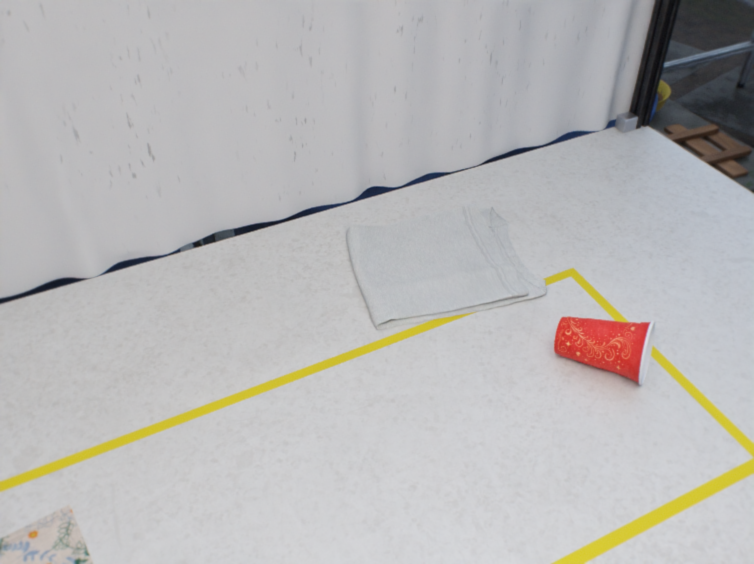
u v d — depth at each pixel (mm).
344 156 1150
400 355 941
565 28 1198
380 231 1123
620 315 989
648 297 1016
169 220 1080
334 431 851
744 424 849
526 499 780
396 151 1189
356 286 1044
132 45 910
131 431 857
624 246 1102
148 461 825
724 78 3475
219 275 1068
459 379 908
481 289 1020
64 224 1006
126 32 897
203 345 961
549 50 1214
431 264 1065
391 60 1086
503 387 897
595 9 1208
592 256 1086
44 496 793
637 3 1249
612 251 1094
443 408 874
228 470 814
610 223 1147
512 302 1005
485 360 932
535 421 857
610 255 1087
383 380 909
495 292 1015
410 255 1082
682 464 809
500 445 833
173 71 960
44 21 857
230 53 980
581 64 1270
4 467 822
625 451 824
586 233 1128
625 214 1164
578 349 893
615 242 1110
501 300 1009
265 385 906
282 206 1156
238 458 825
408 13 1045
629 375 873
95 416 875
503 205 1189
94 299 1033
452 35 1108
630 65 1328
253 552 739
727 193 1203
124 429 859
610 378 905
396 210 1183
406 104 1140
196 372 925
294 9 974
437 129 1212
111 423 866
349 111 1106
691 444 829
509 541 743
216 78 994
